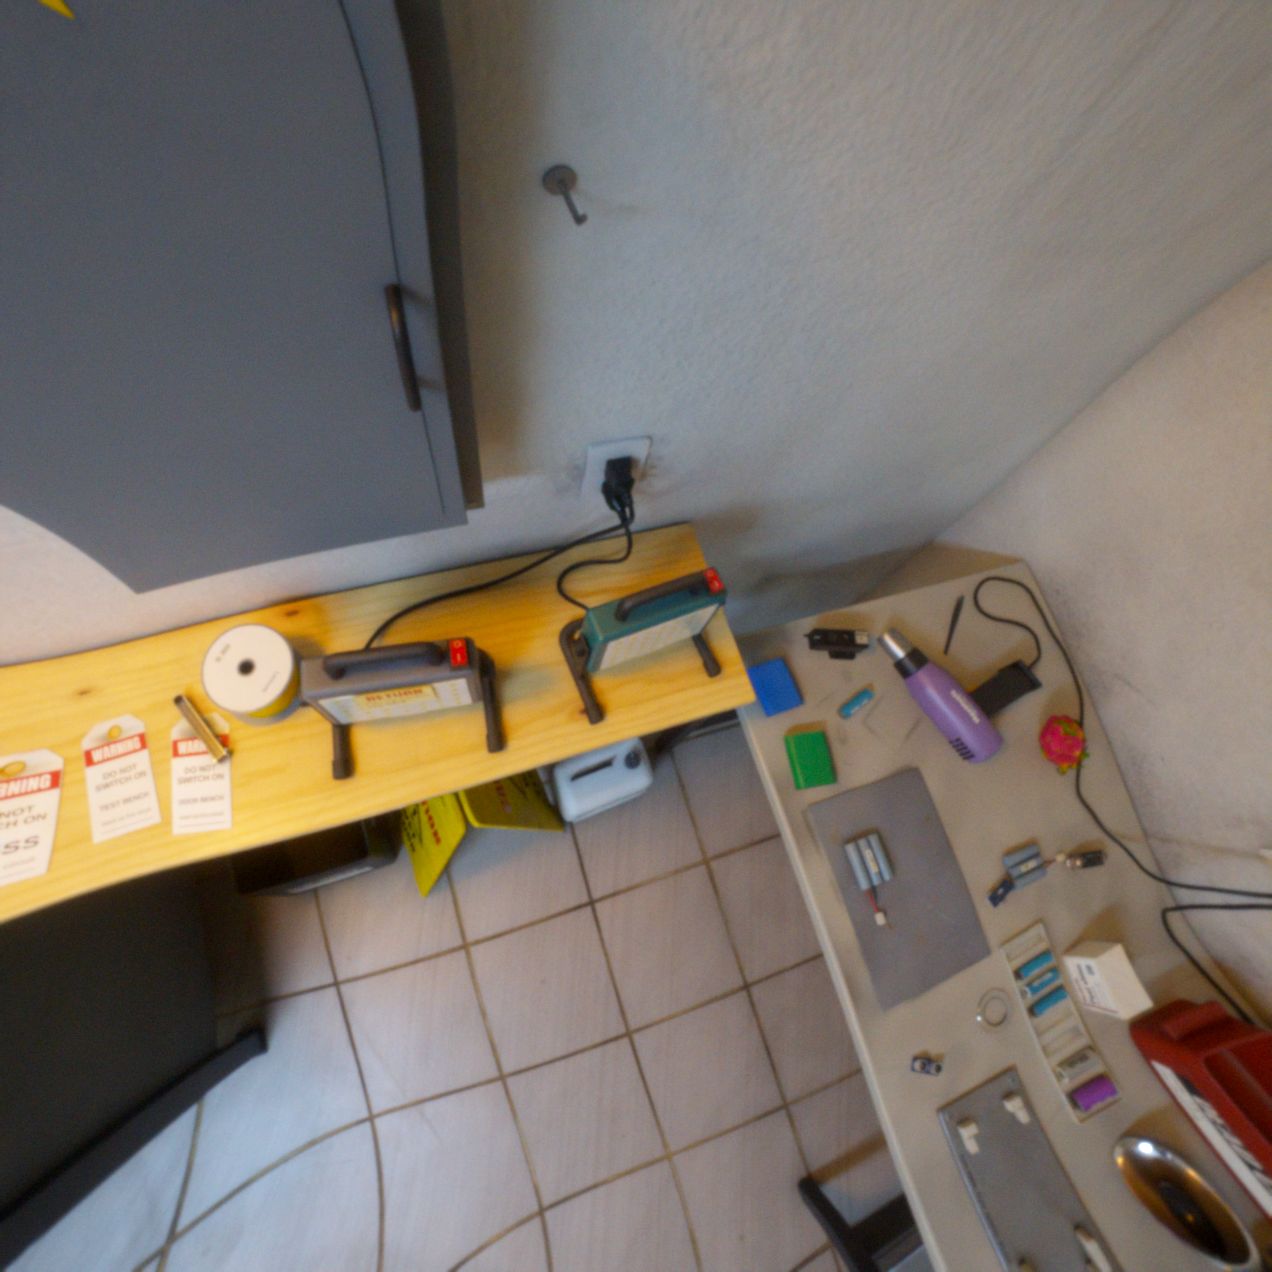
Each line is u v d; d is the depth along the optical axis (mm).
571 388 608
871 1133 1494
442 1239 1282
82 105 235
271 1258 1248
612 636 682
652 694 843
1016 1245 813
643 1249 1334
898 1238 1395
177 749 713
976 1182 823
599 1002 1504
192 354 320
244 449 402
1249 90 543
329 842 1510
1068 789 1067
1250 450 808
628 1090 1446
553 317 522
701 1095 1468
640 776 1481
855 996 892
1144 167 555
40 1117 930
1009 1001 920
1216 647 894
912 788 1012
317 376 370
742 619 1565
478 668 655
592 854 1615
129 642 743
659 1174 1387
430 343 379
